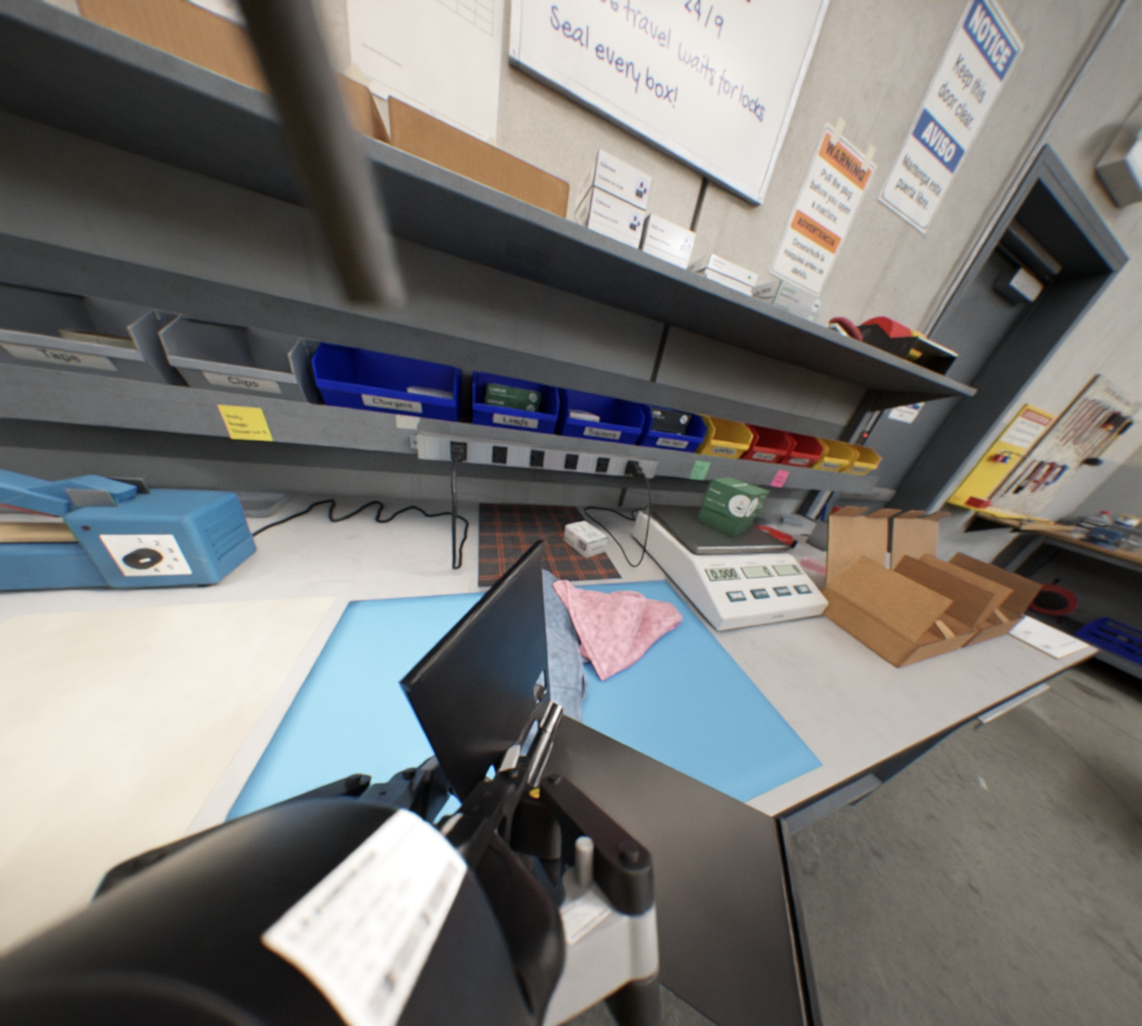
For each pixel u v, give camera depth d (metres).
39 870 0.183
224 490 0.583
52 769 0.222
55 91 0.307
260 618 0.366
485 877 0.066
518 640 0.132
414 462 0.704
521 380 0.682
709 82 0.545
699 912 0.130
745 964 0.119
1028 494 1.977
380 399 0.487
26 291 0.389
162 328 0.404
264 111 0.282
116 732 0.247
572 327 0.677
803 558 0.796
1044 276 1.250
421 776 0.111
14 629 0.304
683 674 0.405
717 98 0.559
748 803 0.284
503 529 0.682
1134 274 1.231
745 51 0.540
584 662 0.385
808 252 0.762
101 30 0.242
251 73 0.298
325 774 0.247
